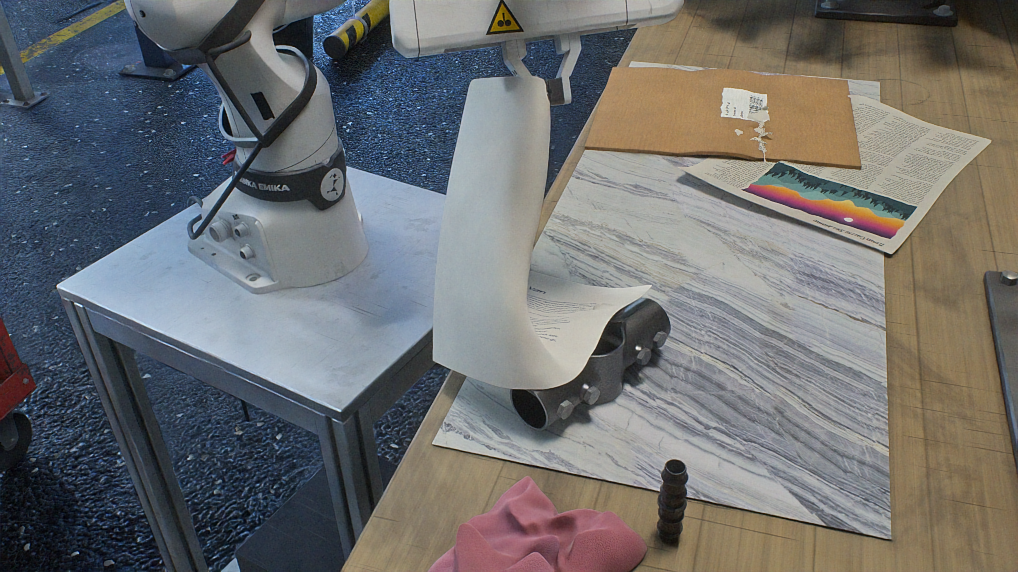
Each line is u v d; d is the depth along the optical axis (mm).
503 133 634
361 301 1028
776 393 663
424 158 2907
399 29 609
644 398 663
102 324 1067
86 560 1681
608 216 867
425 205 1194
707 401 659
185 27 846
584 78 3373
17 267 2475
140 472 1233
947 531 562
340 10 4063
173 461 1874
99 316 1060
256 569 1360
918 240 820
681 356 700
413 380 988
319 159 998
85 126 3177
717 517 576
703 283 775
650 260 806
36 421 1984
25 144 3078
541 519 543
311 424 930
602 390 652
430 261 1088
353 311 1013
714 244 823
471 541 515
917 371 680
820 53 1174
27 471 1866
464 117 672
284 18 917
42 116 3255
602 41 3663
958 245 812
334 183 1022
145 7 835
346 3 4136
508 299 606
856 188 893
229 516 1752
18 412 1862
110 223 2645
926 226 838
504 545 535
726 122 1000
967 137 974
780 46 1197
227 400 2017
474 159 650
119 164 2940
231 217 1052
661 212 870
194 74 3523
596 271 795
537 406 648
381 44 3716
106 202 2745
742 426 637
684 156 959
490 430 642
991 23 1236
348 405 892
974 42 1185
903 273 781
